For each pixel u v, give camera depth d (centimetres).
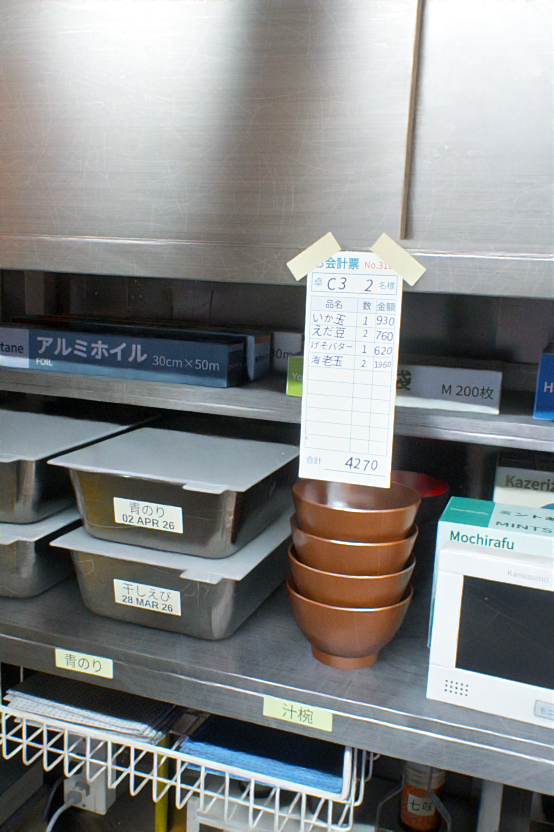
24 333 87.6
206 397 79.2
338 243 58.8
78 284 108.2
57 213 66.5
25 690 86.7
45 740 76.9
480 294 55.7
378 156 57.1
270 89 58.9
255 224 60.9
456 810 98.8
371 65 56.3
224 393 78.5
